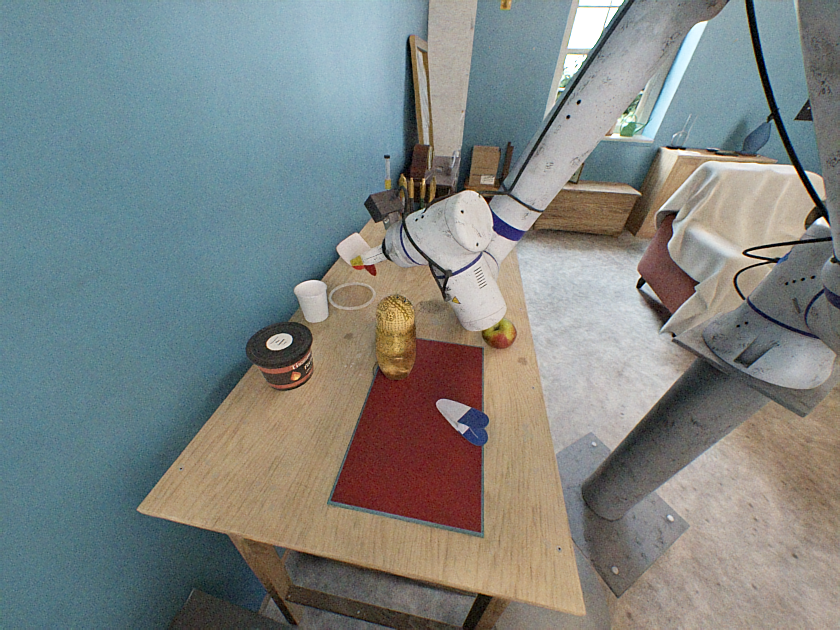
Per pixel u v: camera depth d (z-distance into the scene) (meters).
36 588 0.356
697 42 2.547
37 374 0.331
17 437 0.322
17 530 0.332
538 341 1.897
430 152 1.842
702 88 2.709
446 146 2.578
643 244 3.099
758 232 1.822
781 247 1.766
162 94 0.422
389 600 0.941
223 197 0.552
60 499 0.367
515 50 2.767
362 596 0.946
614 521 1.117
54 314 0.339
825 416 1.520
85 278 0.363
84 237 0.357
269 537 0.396
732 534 1.106
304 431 0.515
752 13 0.348
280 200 0.721
